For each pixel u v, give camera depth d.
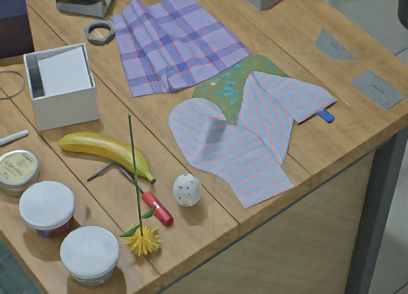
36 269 1.373
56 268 1.373
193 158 1.491
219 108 1.561
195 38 1.674
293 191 1.467
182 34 1.682
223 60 1.638
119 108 1.573
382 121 1.545
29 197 1.390
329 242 1.873
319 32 1.683
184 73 1.611
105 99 1.587
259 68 1.621
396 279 2.343
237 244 1.607
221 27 1.691
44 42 1.679
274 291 1.853
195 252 1.388
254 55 1.641
